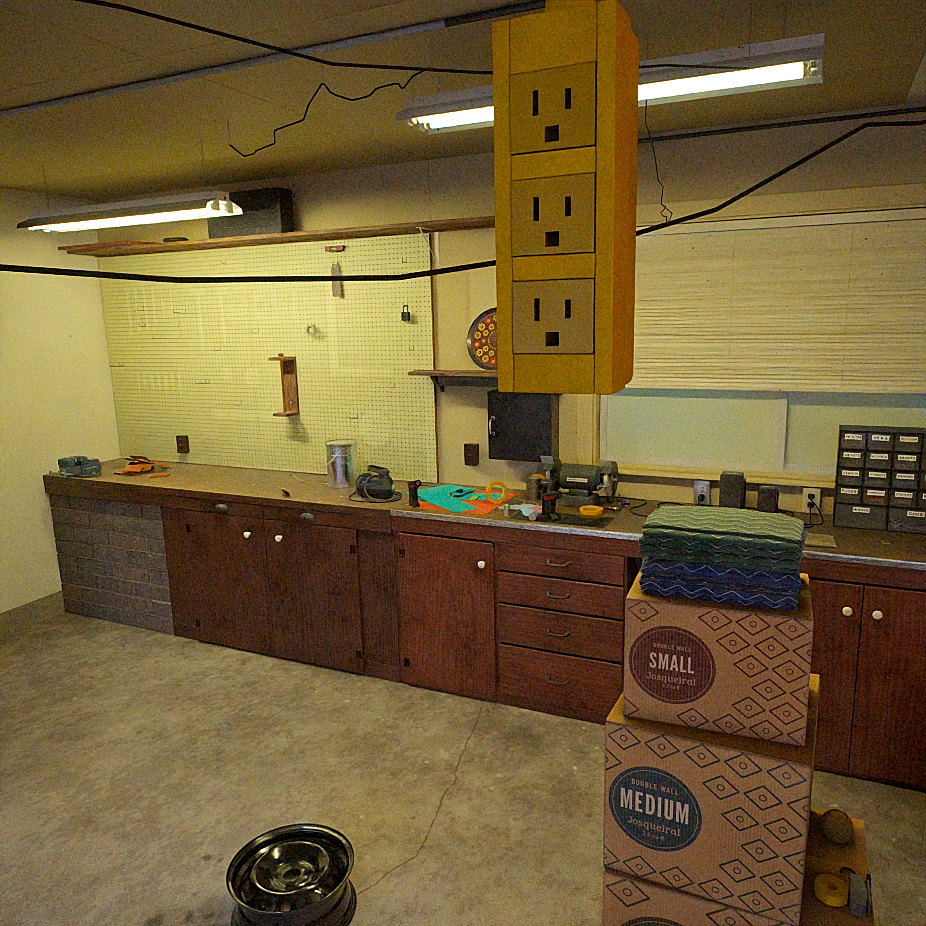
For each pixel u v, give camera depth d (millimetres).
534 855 2585
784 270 3276
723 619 1694
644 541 1774
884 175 3040
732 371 3448
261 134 3225
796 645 1645
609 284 284
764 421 3482
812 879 1835
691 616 1720
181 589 4356
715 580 1722
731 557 1688
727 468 3579
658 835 1808
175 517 4265
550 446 3731
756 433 3507
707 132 3262
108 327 4978
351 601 3828
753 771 1672
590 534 3214
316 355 4327
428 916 2333
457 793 2930
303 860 2411
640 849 1837
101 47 2146
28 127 3003
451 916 2331
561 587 3323
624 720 1811
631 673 1800
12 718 3560
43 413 4634
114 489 4404
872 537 3017
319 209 4168
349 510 3721
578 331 292
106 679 3929
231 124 3044
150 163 3762
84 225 3679
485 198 3758
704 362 3492
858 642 2850
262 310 4427
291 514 3885
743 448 3544
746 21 2069
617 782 1831
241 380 4592
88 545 4628
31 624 4646
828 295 3222
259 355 4499
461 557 3508
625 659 1800
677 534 1741
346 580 3816
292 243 4284
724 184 3293
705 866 1769
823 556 2838
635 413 3726
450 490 3932
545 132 284
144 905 2402
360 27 2049
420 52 2258
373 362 4178
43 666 4093
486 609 3505
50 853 2647
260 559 4032
